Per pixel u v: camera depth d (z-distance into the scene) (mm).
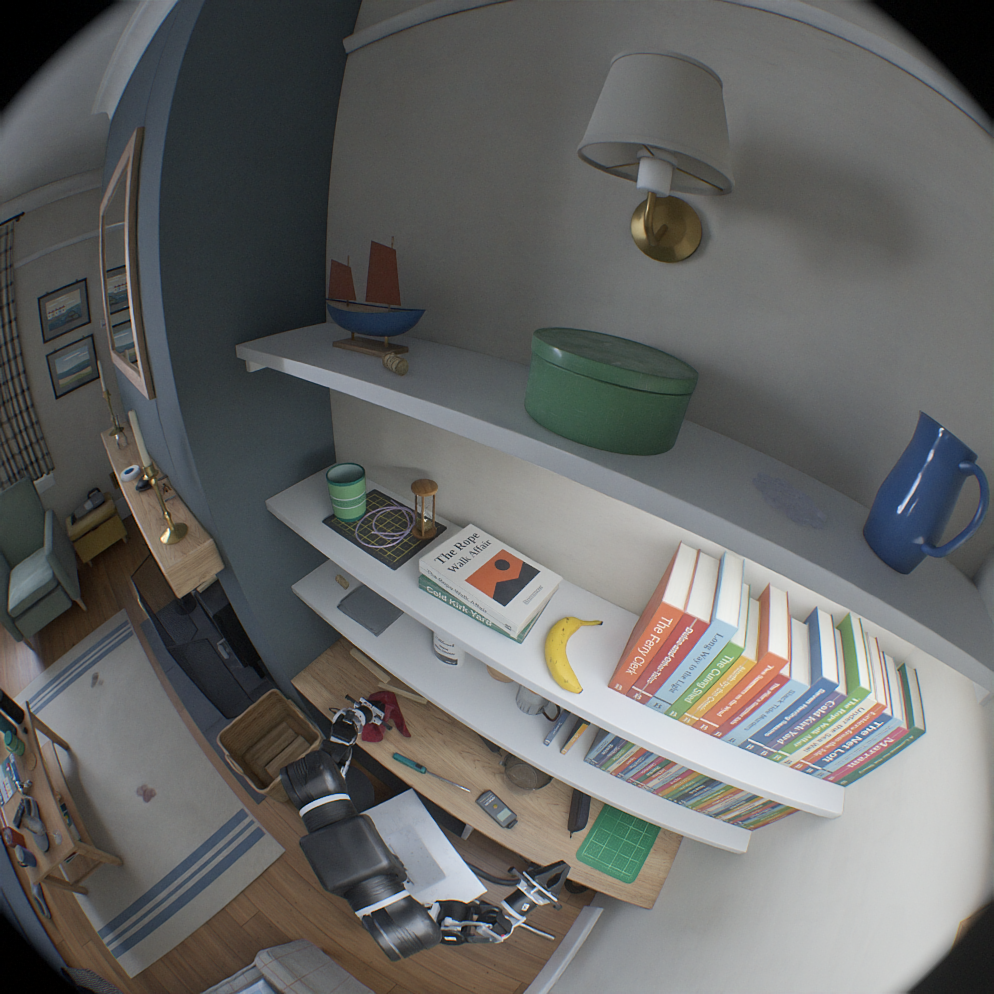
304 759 545
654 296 460
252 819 1153
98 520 1956
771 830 518
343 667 1301
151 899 592
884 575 273
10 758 464
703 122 194
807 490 399
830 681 359
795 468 452
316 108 461
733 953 289
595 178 407
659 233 372
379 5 288
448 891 818
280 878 972
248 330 660
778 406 432
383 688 1252
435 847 940
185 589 804
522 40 296
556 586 715
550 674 614
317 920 859
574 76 315
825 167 223
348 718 896
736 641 435
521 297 566
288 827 1182
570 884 1134
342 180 602
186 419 619
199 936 565
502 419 423
